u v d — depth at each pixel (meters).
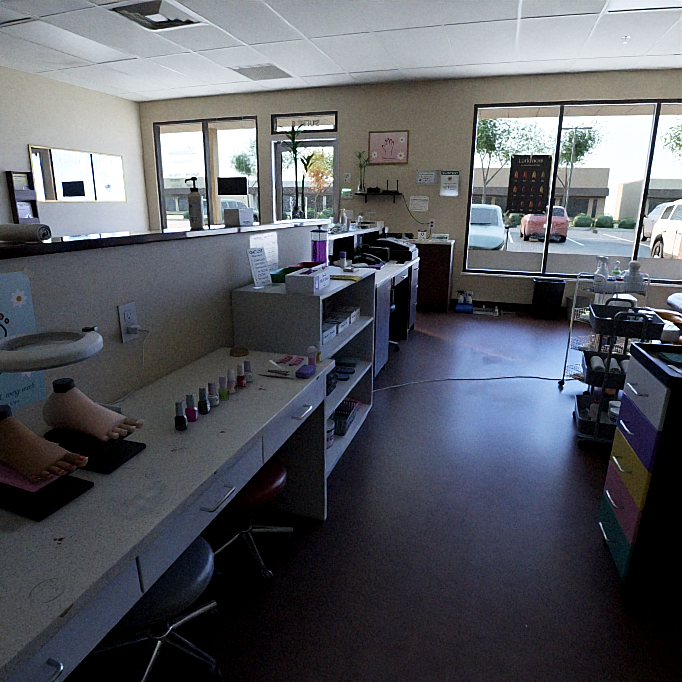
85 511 0.885
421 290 5.820
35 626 0.634
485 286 5.974
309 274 1.930
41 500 0.895
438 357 4.085
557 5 3.372
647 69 4.832
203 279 1.772
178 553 0.978
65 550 0.782
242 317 1.984
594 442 2.616
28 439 0.902
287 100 6.120
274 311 1.929
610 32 3.849
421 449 2.537
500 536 1.862
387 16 3.663
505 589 1.597
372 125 5.878
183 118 6.640
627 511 1.519
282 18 3.712
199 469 1.037
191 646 1.263
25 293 1.086
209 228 1.770
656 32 3.800
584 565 1.703
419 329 5.005
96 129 6.127
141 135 6.918
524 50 4.399
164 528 0.877
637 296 5.459
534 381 3.539
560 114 5.236
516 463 2.400
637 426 1.501
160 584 1.150
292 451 1.910
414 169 5.864
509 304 5.936
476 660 1.338
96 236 1.323
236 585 1.607
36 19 3.638
